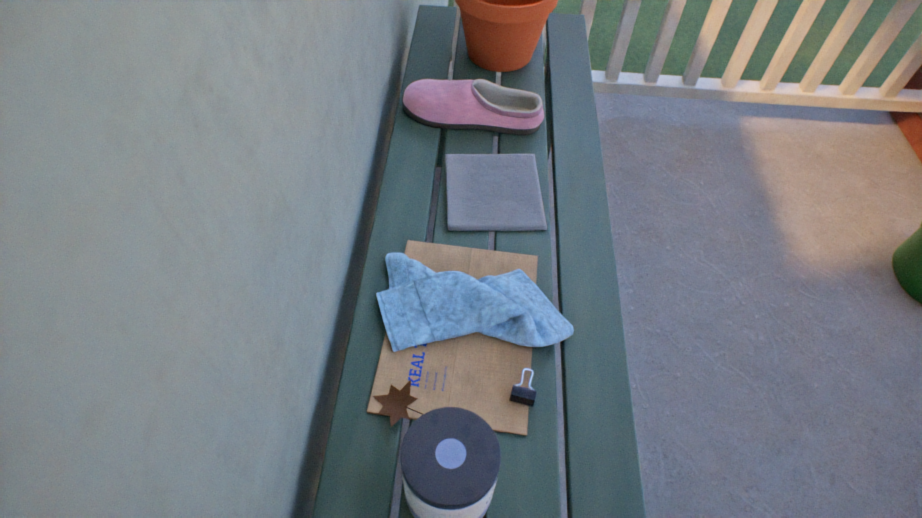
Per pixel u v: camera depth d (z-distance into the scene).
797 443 1.201
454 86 1.093
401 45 1.365
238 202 0.489
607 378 0.801
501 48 1.178
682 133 1.806
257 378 0.557
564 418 0.776
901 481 1.159
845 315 1.400
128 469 0.351
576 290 0.892
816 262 1.500
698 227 1.566
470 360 0.810
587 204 1.004
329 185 0.773
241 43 0.466
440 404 0.769
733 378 1.290
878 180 1.693
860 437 1.213
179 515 0.407
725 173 1.699
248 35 0.478
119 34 0.305
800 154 1.757
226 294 0.471
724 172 1.701
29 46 0.249
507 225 0.961
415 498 0.606
